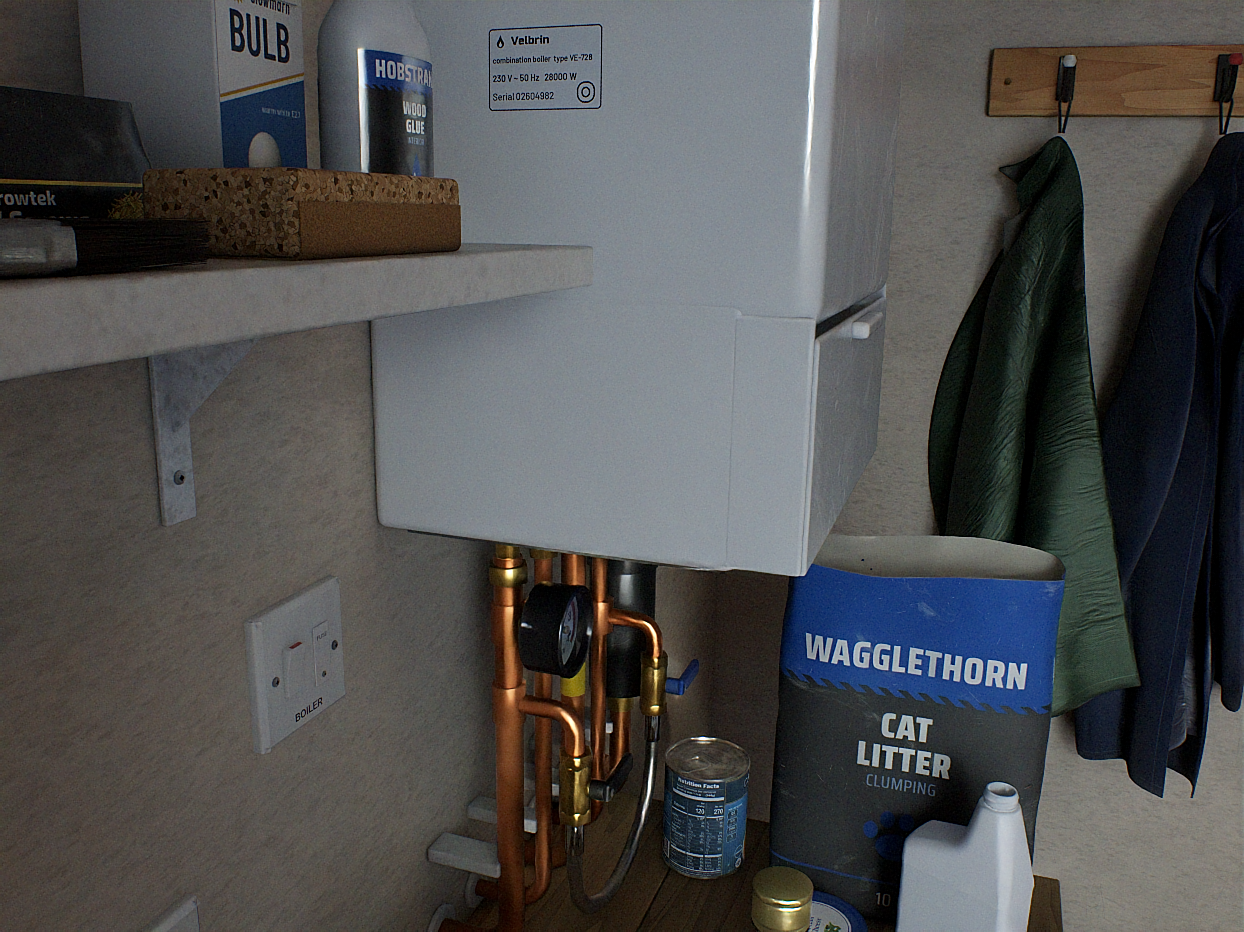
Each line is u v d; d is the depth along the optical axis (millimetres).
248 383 591
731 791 1040
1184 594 1354
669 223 611
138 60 418
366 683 738
